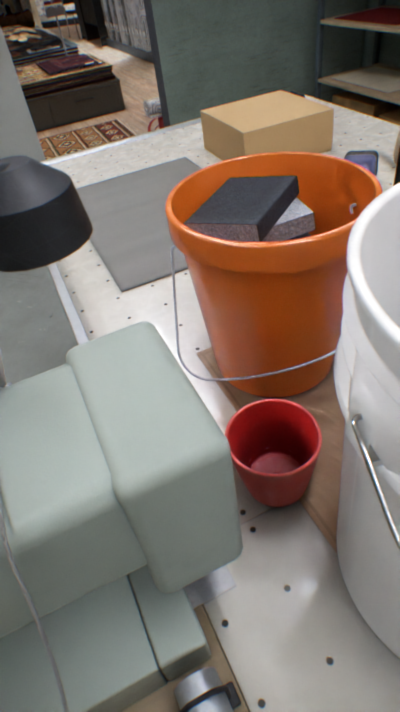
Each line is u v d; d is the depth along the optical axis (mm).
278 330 573
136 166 1459
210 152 1472
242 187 596
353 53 3610
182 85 3217
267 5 3146
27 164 240
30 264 246
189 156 1468
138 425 324
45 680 412
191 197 637
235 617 477
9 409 356
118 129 4479
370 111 3219
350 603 474
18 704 401
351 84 3203
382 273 368
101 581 346
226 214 549
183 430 316
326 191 648
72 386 367
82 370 374
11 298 2476
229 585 500
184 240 527
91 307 918
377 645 444
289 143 1293
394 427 249
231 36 3165
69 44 5982
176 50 3072
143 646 422
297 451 587
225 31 3130
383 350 247
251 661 447
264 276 511
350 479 373
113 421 330
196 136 1603
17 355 2114
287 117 1274
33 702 401
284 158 655
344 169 610
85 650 426
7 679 416
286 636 459
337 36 3477
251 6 3108
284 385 658
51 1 5304
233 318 580
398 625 388
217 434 312
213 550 383
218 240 491
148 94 5375
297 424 559
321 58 3333
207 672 410
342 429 632
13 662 425
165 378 355
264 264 487
